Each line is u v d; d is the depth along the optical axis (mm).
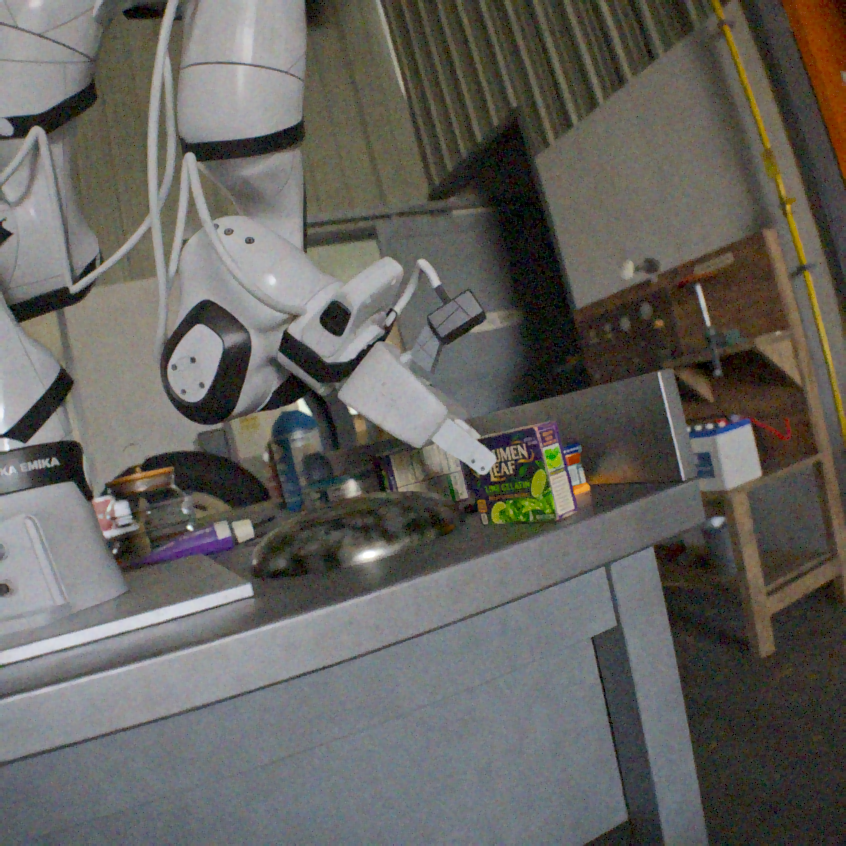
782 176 2353
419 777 522
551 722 572
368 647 415
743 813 1283
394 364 475
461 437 516
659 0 2672
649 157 2950
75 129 562
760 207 2481
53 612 483
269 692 443
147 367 4088
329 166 4728
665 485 531
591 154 3296
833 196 2234
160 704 365
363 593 420
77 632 431
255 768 432
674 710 559
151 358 4103
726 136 2538
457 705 541
